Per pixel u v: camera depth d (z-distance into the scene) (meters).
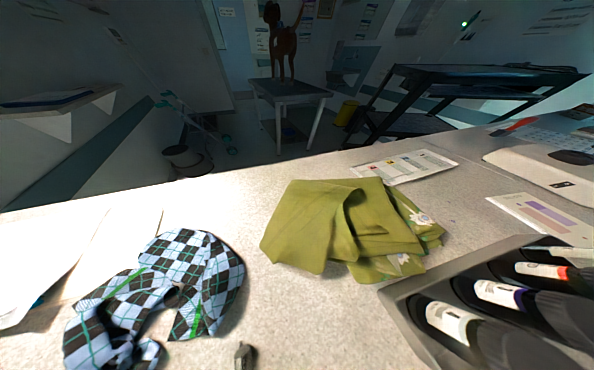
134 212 0.235
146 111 1.319
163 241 0.200
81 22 0.993
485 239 0.205
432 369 0.113
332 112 2.649
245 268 0.178
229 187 0.281
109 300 0.147
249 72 2.958
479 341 0.092
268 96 1.028
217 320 0.132
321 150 1.790
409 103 0.709
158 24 1.529
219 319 0.134
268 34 2.523
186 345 0.132
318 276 0.172
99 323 0.127
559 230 0.208
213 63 1.968
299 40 1.951
